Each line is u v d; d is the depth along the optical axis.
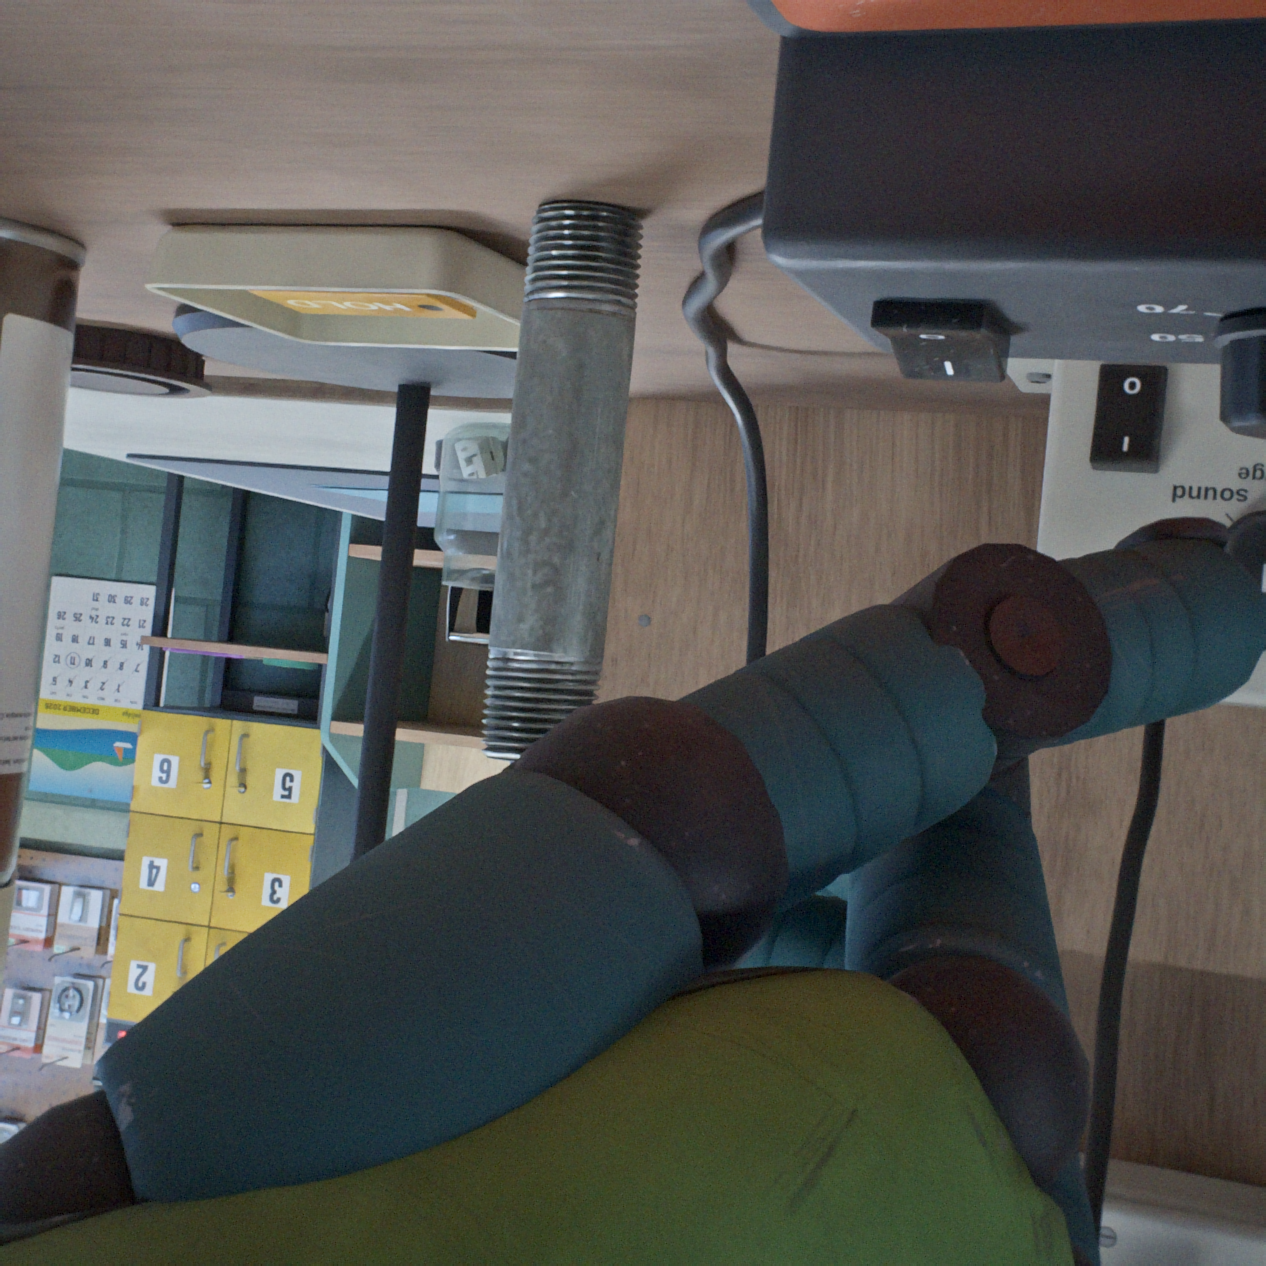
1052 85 0.220
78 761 3.690
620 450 0.360
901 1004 0.134
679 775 0.140
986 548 0.160
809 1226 0.120
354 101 0.307
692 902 0.138
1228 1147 0.551
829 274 0.234
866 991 0.134
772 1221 0.119
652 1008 0.130
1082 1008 0.565
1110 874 0.565
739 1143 0.121
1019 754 0.159
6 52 0.301
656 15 0.252
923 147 0.224
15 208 0.418
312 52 0.283
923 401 0.565
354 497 1.149
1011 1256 0.130
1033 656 0.157
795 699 0.149
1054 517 0.428
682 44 0.263
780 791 0.144
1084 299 0.235
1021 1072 0.134
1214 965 0.555
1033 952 0.147
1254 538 0.403
